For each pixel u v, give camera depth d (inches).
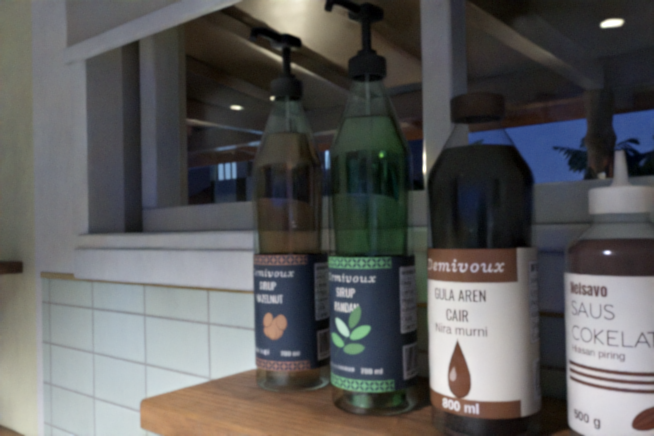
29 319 45.35
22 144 46.02
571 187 23.81
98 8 36.71
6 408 47.92
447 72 27.47
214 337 31.67
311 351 21.88
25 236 45.74
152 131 41.63
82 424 40.25
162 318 34.56
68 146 41.57
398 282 18.97
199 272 31.89
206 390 22.30
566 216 23.94
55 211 42.76
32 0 44.91
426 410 19.31
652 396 13.94
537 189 24.67
